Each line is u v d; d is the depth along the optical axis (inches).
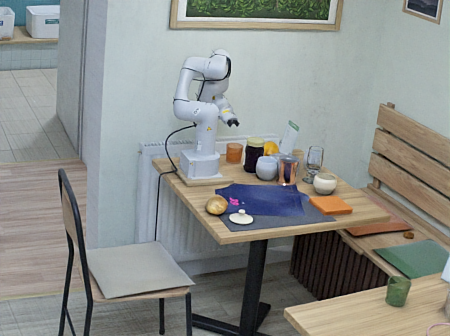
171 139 124.79
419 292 82.95
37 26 259.53
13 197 160.48
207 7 117.55
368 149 143.00
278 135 134.38
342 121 139.83
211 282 135.99
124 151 121.67
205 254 132.88
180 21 116.13
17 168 176.13
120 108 118.30
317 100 135.24
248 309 115.55
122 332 117.40
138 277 98.43
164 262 103.18
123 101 118.05
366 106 141.08
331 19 129.06
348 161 144.45
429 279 86.13
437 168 121.74
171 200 125.39
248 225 95.51
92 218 127.96
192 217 128.46
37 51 261.92
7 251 137.45
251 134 131.66
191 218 128.52
